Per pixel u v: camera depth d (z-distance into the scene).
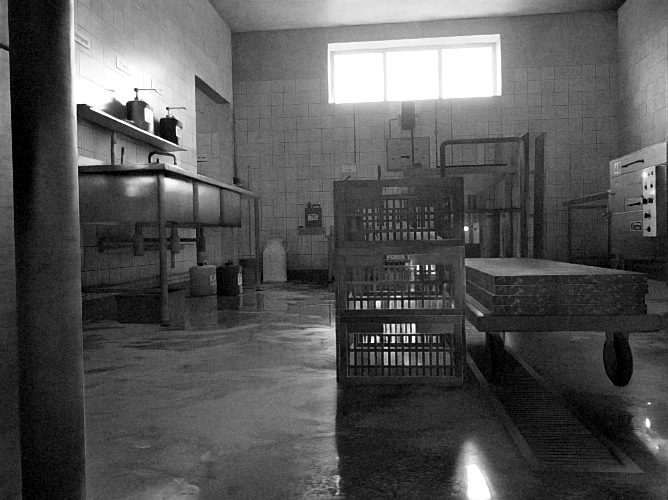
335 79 7.037
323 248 6.805
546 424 1.376
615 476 1.069
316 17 6.464
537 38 6.512
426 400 1.598
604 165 6.461
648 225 3.926
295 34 6.796
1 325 0.404
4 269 0.408
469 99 6.602
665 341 2.404
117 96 3.939
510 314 1.600
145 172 3.166
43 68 0.369
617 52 6.426
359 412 1.499
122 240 3.445
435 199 1.735
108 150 3.800
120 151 3.968
